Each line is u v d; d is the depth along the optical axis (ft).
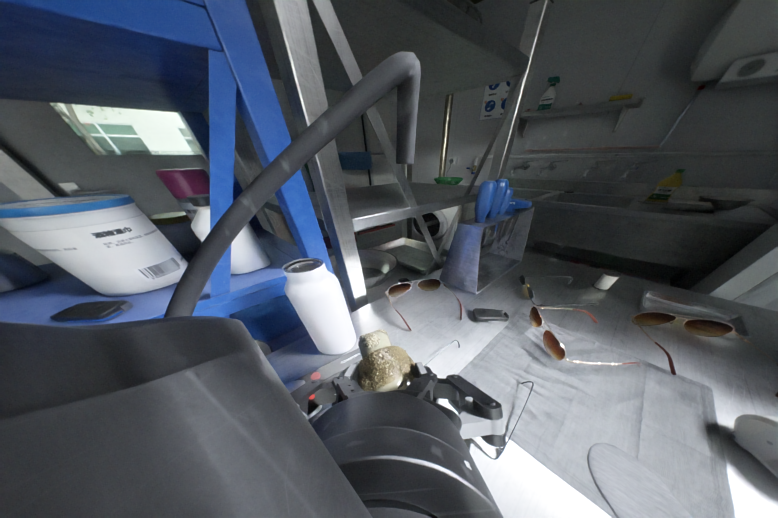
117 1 0.494
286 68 0.766
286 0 0.661
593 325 1.388
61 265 0.899
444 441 0.235
